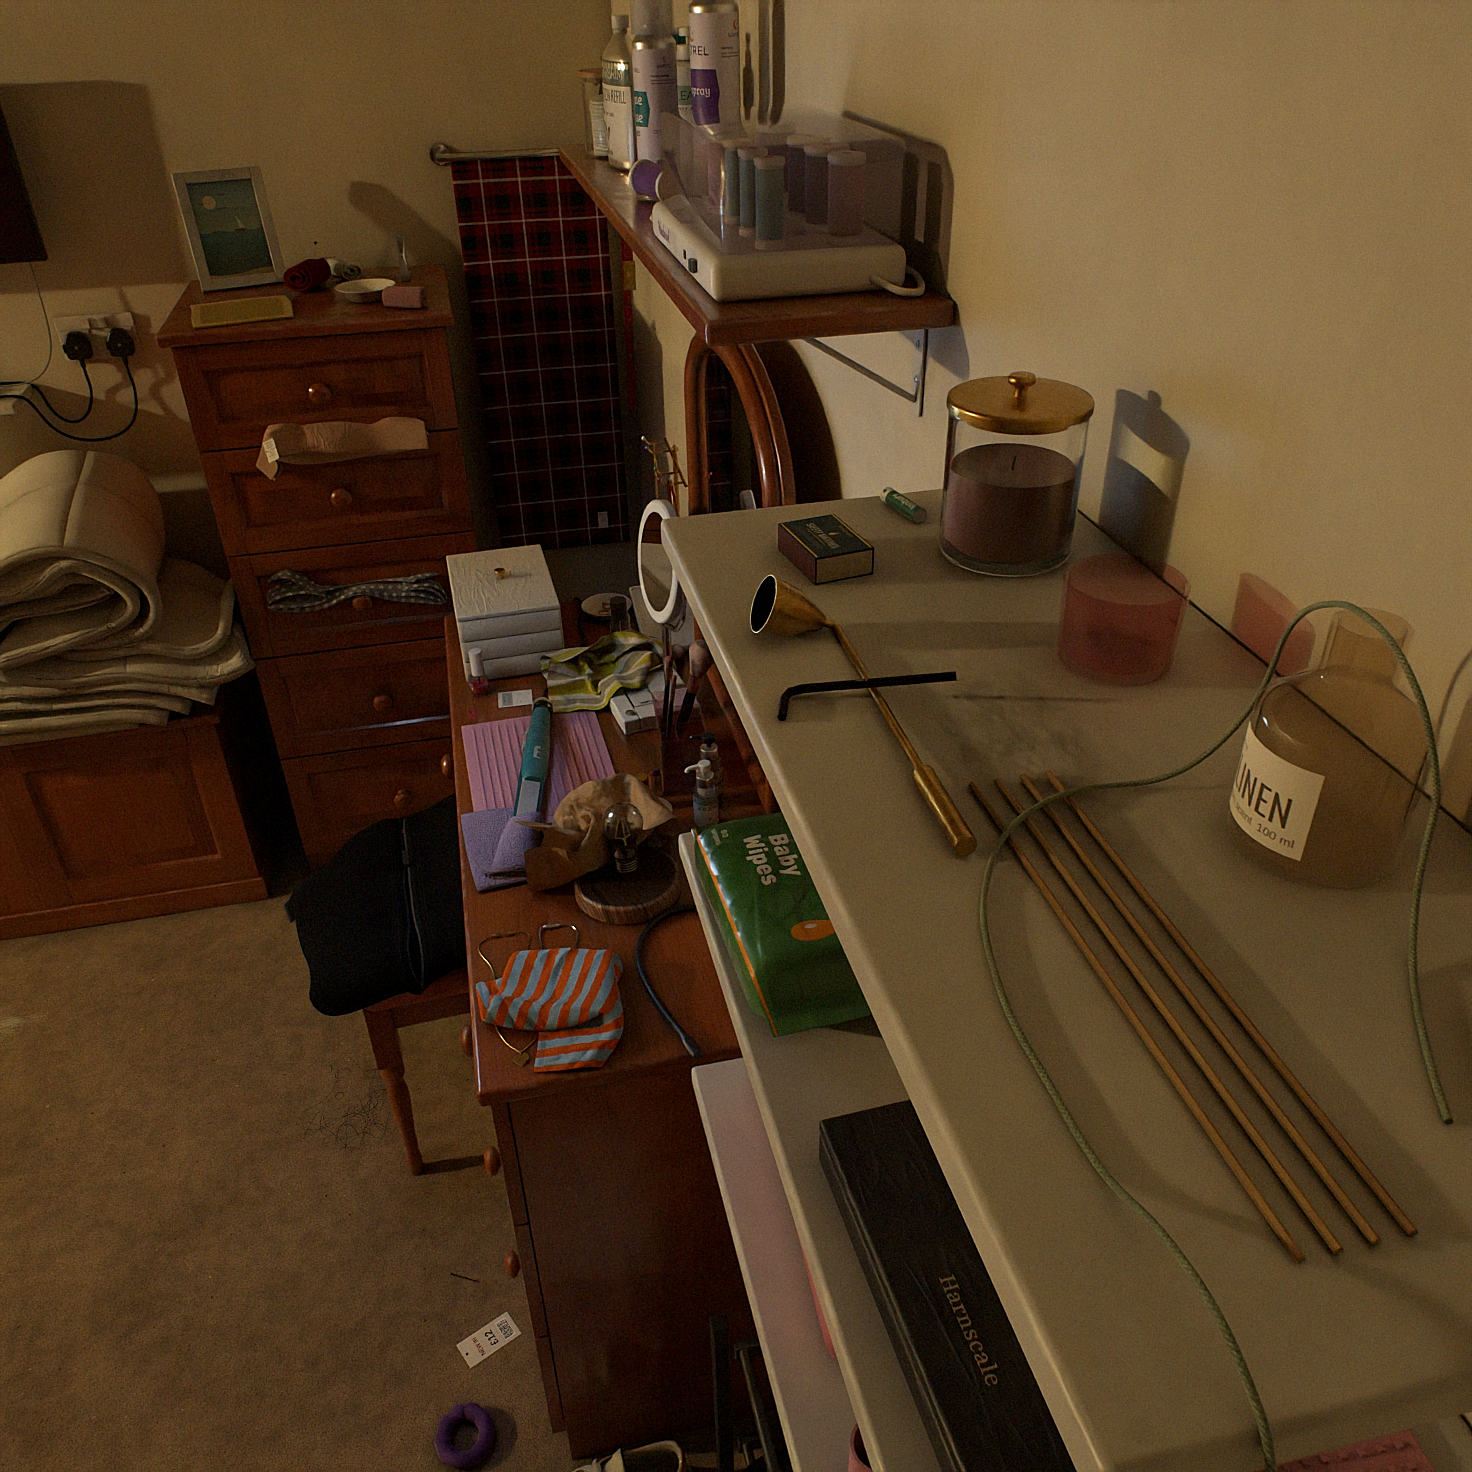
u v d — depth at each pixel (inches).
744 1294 61.47
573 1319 59.32
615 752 69.63
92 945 101.06
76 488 90.66
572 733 71.18
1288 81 21.90
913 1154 25.67
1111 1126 15.18
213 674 93.04
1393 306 20.21
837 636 25.88
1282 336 23.01
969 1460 20.48
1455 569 19.69
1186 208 25.40
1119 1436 12.03
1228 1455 12.02
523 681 76.60
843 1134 26.14
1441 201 18.95
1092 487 30.89
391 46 91.37
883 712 23.08
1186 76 24.78
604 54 59.27
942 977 17.42
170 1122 85.52
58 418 99.58
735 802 65.34
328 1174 81.62
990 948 17.73
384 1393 69.12
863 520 31.31
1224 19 23.38
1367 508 21.45
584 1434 64.84
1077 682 24.27
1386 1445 21.62
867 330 37.29
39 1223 78.86
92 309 96.01
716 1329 51.13
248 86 90.65
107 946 100.93
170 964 98.98
